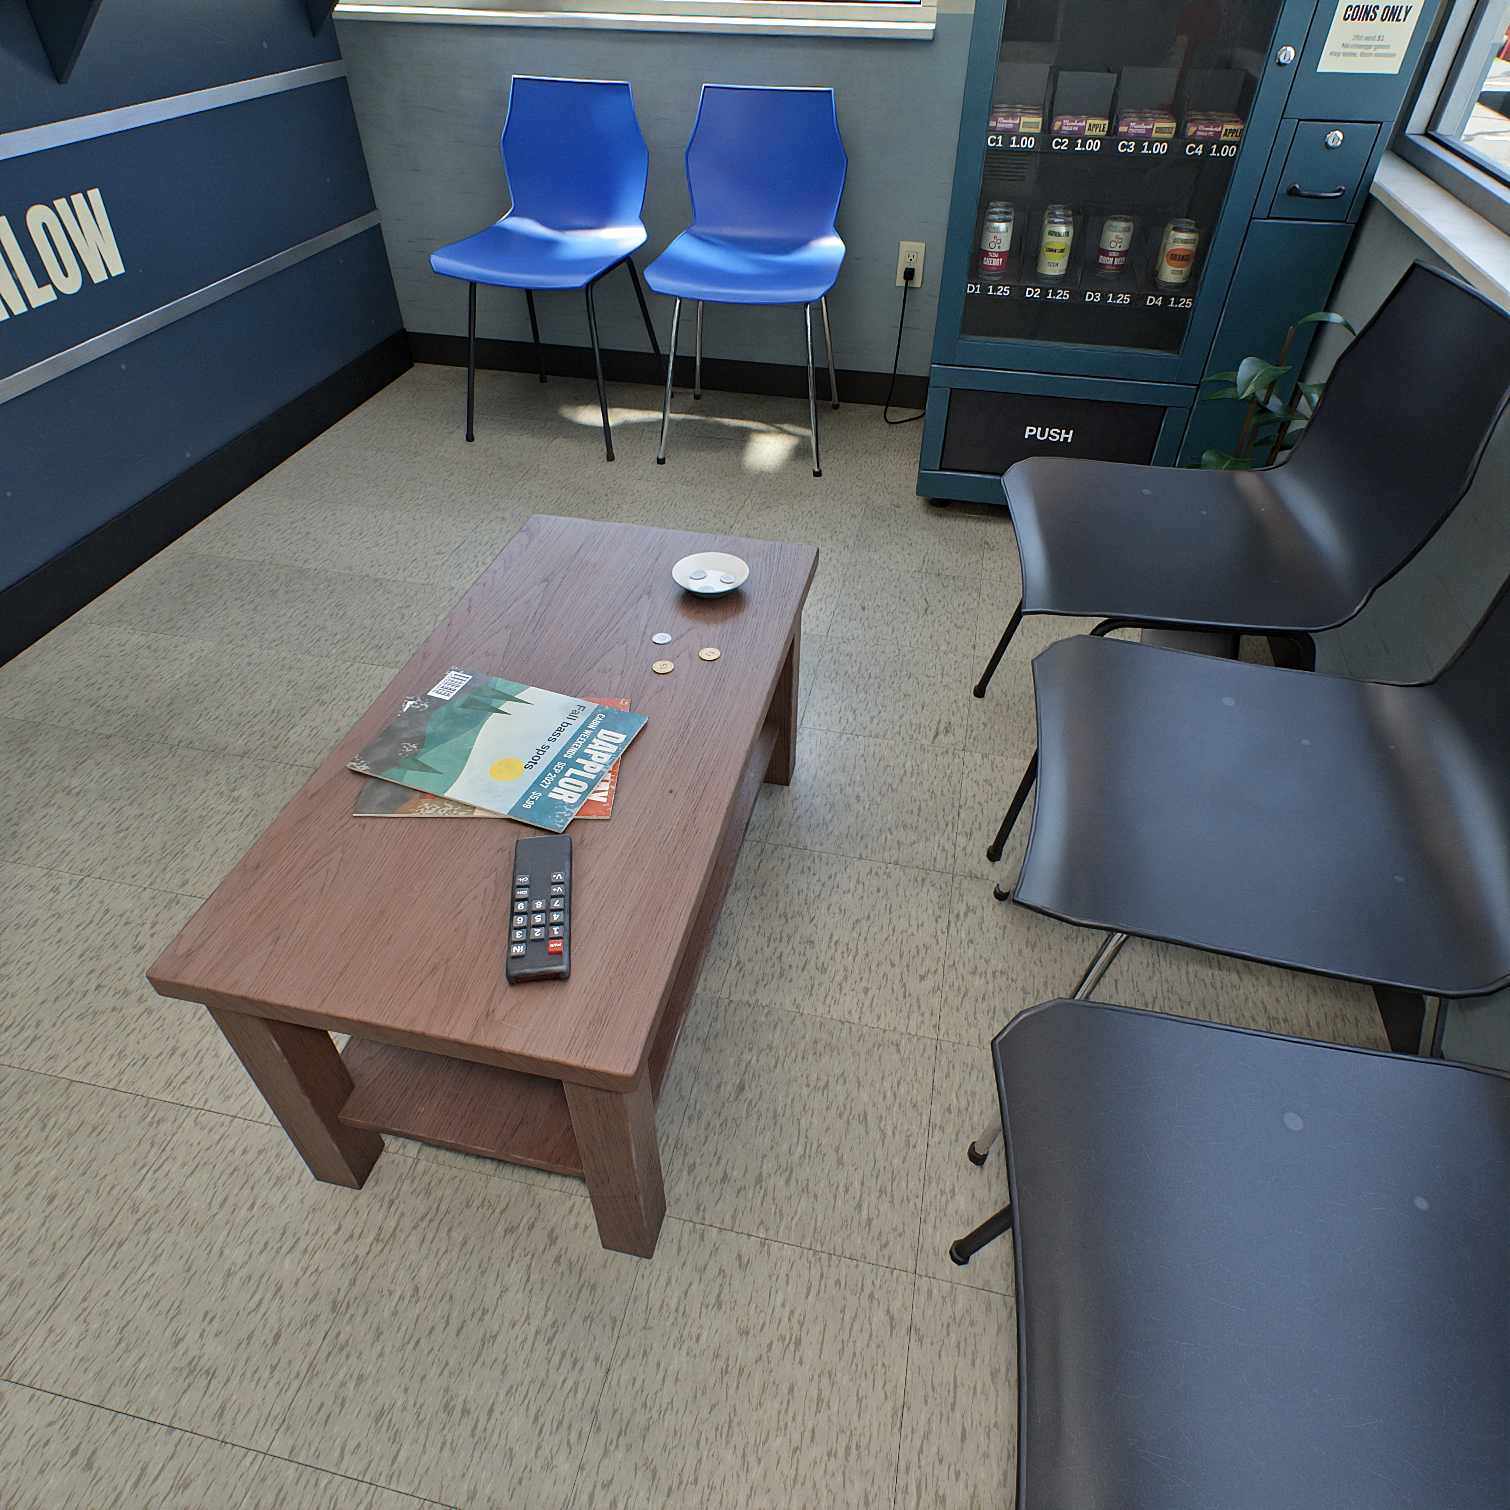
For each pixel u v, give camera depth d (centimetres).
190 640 200.6
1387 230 174.6
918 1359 102.7
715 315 289.9
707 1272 109.0
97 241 201.4
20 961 140.2
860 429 283.1
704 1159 118.7
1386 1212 69.8
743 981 138.2
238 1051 97.6
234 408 245.1
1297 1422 60.4
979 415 223.5
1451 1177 71.3
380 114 274.4
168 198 216.9
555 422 285.4
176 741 176.7
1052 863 93.9
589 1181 99.6
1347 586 127.4
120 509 216.3
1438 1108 74.3
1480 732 100.4
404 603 211.7
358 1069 112.1
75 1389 100.4
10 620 193.4
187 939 90.0
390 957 88.6
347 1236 111.7
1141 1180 70.9
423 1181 116.5
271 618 206.9
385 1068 112.2
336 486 253.4
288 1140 120.3
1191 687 114.2
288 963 88.1
